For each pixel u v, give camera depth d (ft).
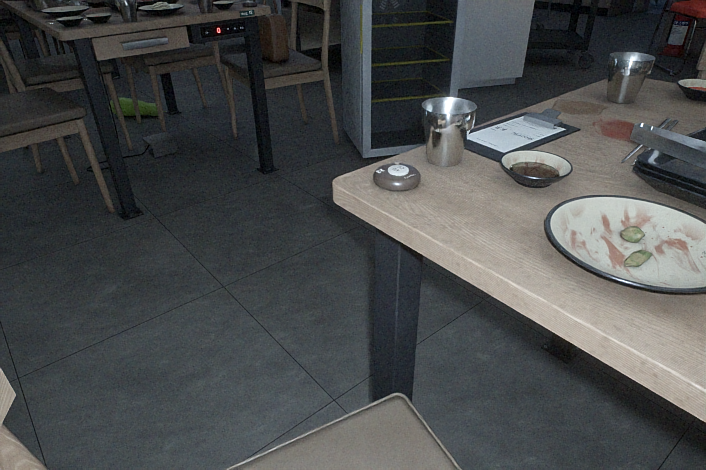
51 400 4.087
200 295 5.221
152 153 8.493
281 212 6.703
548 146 2.375
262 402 4.040
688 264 1.508
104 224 6.497
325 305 5.056
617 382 4.164
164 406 4.020
